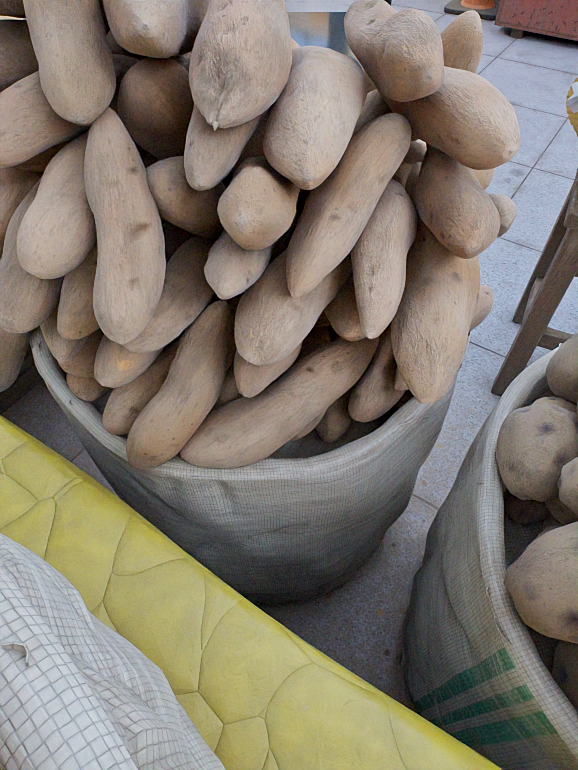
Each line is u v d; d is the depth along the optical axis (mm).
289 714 278
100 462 508
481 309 449
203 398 363
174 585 322
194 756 199
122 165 287
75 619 151
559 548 295
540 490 357
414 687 602
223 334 357
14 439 393
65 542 341
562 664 341
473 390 1022
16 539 343
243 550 528
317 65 283
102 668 145
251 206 252
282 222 265
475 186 332
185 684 288
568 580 286
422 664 545
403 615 764
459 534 438
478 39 363
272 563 560
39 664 95
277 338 308
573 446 350
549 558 297
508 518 440
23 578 140
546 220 1372
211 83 246
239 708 280
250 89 247
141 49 243
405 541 834
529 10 2109
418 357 330
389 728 273
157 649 300
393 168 324
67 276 336
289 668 292
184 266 350
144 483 448
